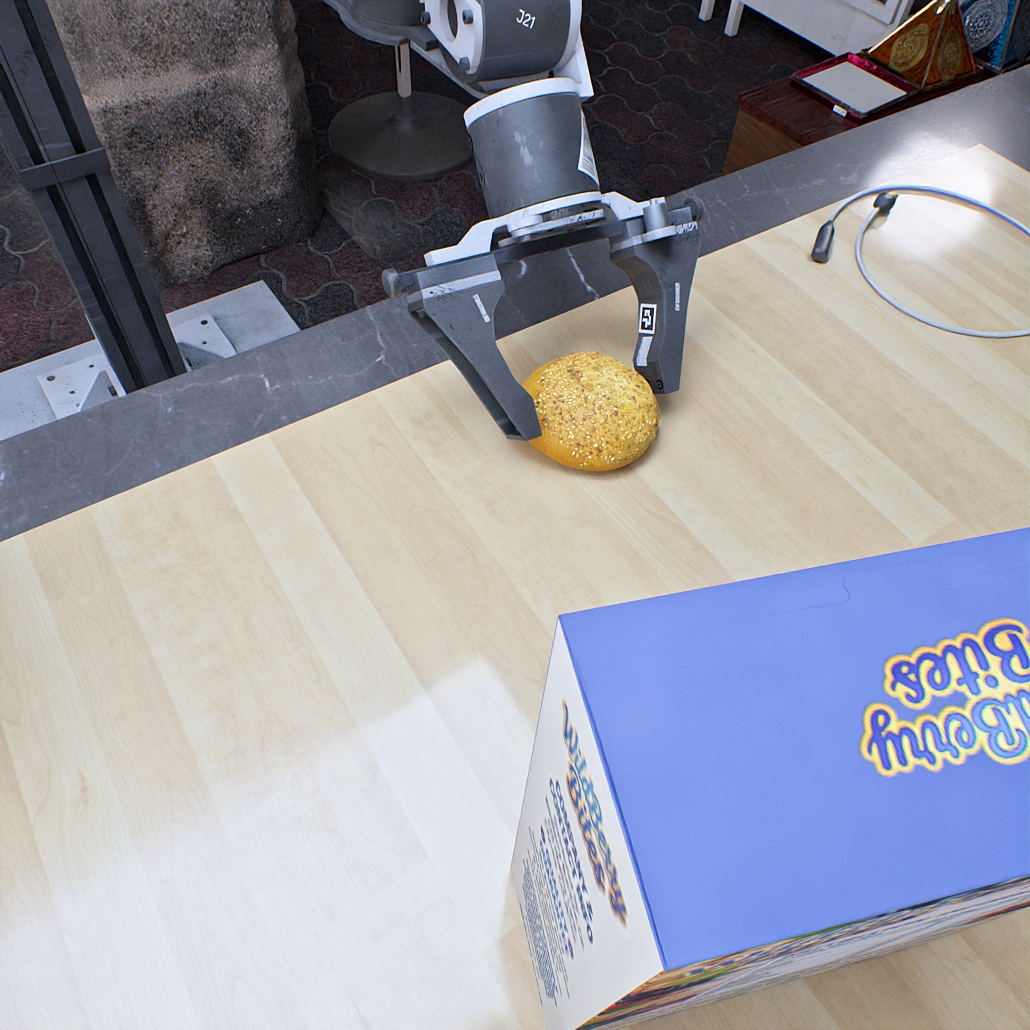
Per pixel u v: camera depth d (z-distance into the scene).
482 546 0.399
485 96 0.405
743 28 2.557
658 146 2.133
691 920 0.122
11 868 0.306
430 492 0.417
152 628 0.366
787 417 0.459
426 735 0.342
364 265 1.797
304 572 0.386
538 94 0.369
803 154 0.624
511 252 0.398
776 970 0.198
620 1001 0.153
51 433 0.432
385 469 0.425
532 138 0.373
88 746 0.334
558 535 0.405
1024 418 0.466
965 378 0.483
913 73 1.733
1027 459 0.447
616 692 0.143
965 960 0.301
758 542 0.407
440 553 0.396
